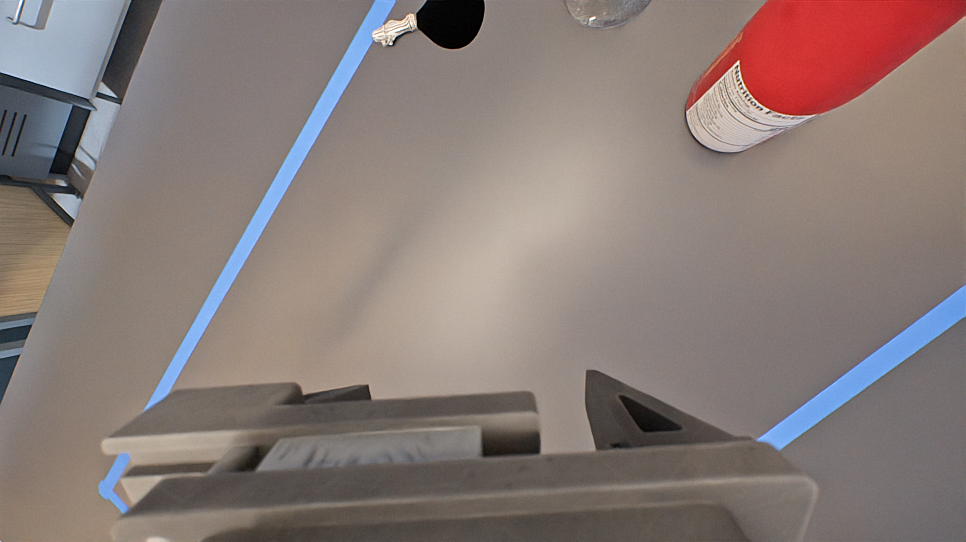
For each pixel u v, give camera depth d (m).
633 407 0.105
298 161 0.389
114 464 0.539
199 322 0.457
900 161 0.272
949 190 0.268
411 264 0.377
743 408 0.324
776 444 0.322
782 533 0.051
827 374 0.304
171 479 0.054
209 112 0.406
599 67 0.309
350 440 0.063
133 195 0.450
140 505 0.050
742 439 0.085
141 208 0.451
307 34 0.365
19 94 1.299
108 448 0.066
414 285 0.380
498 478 0.051
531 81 0.323
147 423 0.068
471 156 0.346
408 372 0.398
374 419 0.065
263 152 0.398
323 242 0.398
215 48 0.392
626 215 0.322
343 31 0.356
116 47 1.449
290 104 0.381
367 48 0.353
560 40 0.312
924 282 0.280
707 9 0.285
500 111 0.333
